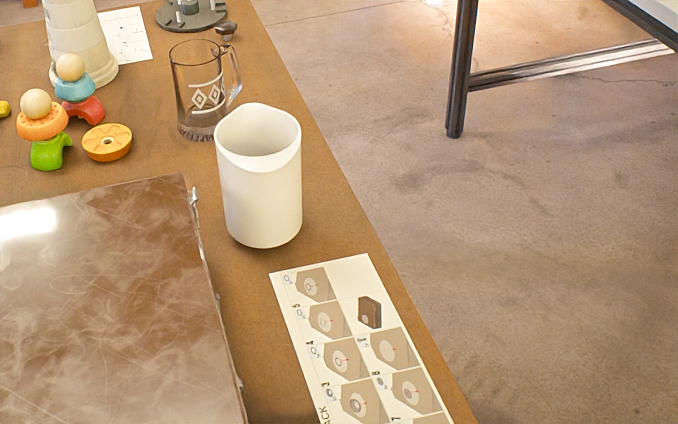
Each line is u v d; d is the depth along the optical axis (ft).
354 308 2.984
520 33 9.910
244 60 4.597
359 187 7.794
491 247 6.946
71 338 2.447
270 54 4.623
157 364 2.331
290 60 9.946
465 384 5.836
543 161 7.831
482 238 7.047
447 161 7.985
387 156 8.151
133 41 4.927
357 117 8.777
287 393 2.709
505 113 8.554
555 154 7.901
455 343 6.146
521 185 7.573
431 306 6.472
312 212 3.455
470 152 8.065
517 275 6.650
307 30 10.544
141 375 2.305
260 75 4.442
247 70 4.501
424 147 8.211
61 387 2.299
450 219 7.289
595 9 10.213
